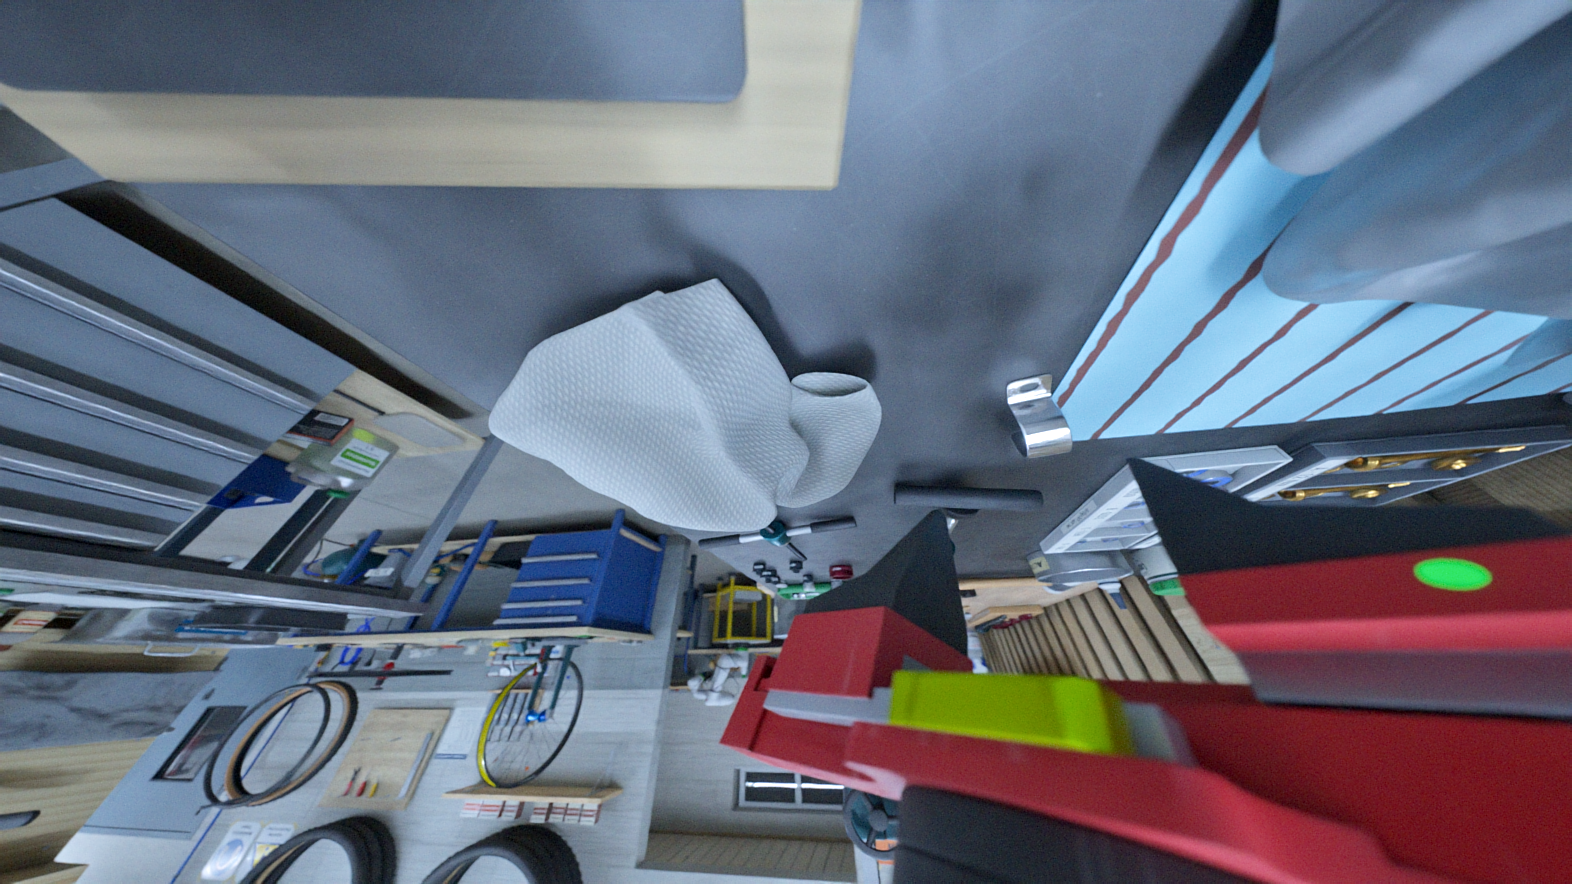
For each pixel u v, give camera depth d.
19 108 0.091
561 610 2.112
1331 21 0.082
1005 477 0.310
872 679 0.094
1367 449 0.258
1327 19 0.082
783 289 0.152
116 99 0.090
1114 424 0.241
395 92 0.080
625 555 2.510
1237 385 0.208
